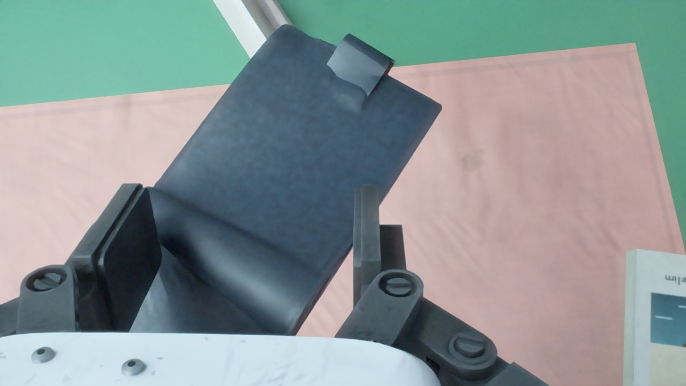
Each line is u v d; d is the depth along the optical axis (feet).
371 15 1.872
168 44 1.847
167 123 1.788
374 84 0.736
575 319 1.670
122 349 0.375
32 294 0.460
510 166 1.765
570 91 1.818
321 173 0.689
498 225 1.726
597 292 1.686
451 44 1.852
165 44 1.847
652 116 1.802
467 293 1.684
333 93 0.738
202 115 1.794
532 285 1.689
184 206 0.652
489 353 0.421
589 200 1.744
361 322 0.427
